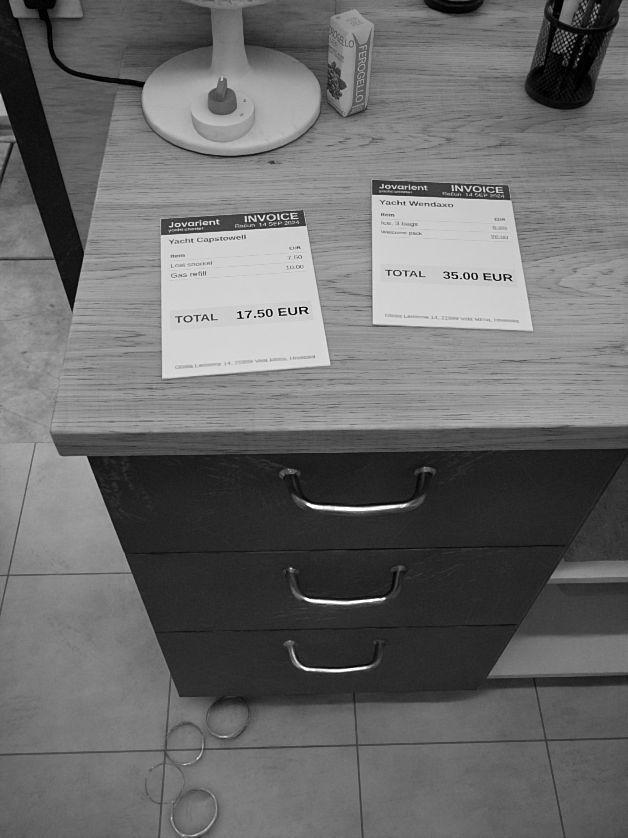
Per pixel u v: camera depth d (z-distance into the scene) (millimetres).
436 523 838
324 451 691
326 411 673
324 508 721
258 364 699
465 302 748
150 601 984
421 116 926
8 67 1021
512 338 725
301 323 729
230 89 860
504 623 1080
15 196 2202
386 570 930
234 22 843
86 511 1627
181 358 702
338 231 806
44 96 1059
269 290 753
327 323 732
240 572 923
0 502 1635
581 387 693
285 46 1013
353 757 1358
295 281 760
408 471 751
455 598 1004
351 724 1390
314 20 987
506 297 753
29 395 1797
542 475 764
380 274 768
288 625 1063
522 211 830
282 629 1078
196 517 812
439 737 1380
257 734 1377
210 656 1152
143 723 1384
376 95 949
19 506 1631
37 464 1691
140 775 1335
